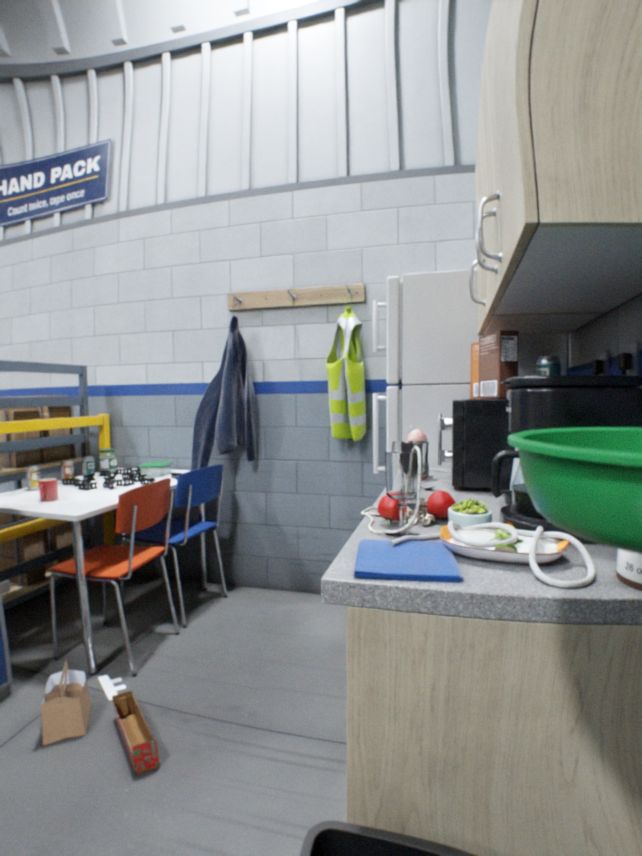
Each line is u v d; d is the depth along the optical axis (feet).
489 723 2.175
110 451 9.252
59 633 7.457
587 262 2.530
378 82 8.290
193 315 9.493
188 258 9.431
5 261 10.745
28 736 4.995
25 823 4.124
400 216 8.310
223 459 9.556
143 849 3.765
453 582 2.271
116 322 9.975
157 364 9.787
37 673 6.204
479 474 4.395
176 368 9.680
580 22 1.865
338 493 8.981
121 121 9.758
